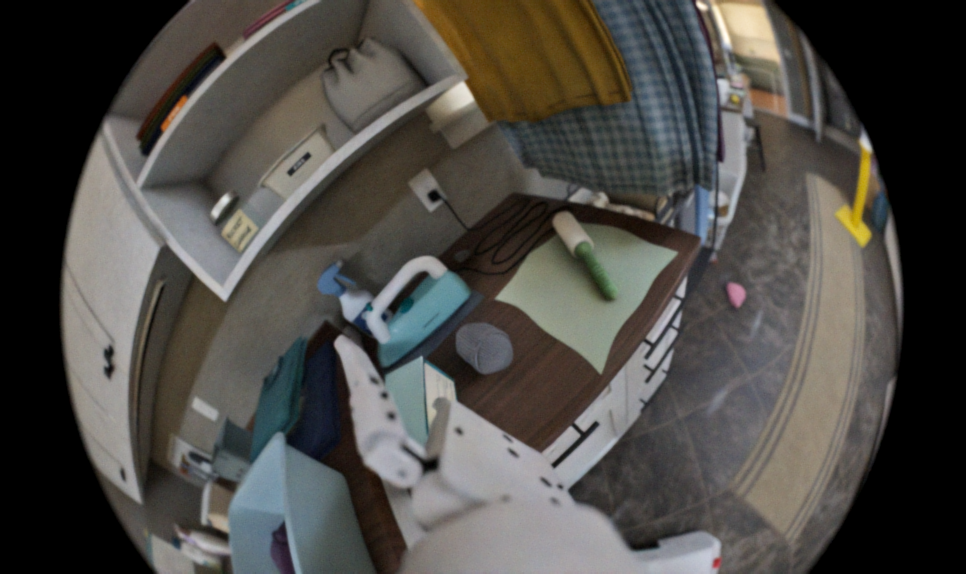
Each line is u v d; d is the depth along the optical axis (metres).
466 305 0.566
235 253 0.352
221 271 0.284
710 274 1.096
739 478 0.497
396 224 0.680
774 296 0.763
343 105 0.320
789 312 0.661
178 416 0.427
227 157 0.337
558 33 0.196
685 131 0.250
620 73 0.197
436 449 0.096
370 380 0.114
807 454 0.279
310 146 0.310
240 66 0.141
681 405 0.860
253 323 0.555
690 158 0.278
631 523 0.670
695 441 0.730
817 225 0.597
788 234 0.795
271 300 0.567
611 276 0.414
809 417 0.360
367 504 0.275
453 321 0.555
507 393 0.387
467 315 0.548
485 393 0.407
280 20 0.119
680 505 0.602
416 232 0.721
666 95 0.224
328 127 0.455
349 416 0.412
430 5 0.238
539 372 0.381
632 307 0.358
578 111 0.383
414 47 0.301
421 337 0.548
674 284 0.337
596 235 0.493
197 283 0.408
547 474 0.120
